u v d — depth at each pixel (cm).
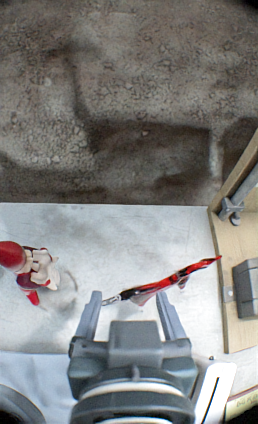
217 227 37.6
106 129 82.2
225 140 91.2
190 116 83.0
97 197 99.0
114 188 96.2
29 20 47.4
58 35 54.5
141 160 91.4
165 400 6.6
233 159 97.2
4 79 66.0
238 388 22.4
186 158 93.0
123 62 65.4
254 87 72.6
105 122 80.5
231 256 34.6
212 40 56.1
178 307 31.6
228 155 95.4
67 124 80.4
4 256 21.6
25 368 23.1
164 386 8.1
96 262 35.3
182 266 35.4
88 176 93.0
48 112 77.6
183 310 31.3
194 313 31.0
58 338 28.1
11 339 26.9
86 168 91.1
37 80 68.6
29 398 20.1
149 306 31.7
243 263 29.8
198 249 37.1
